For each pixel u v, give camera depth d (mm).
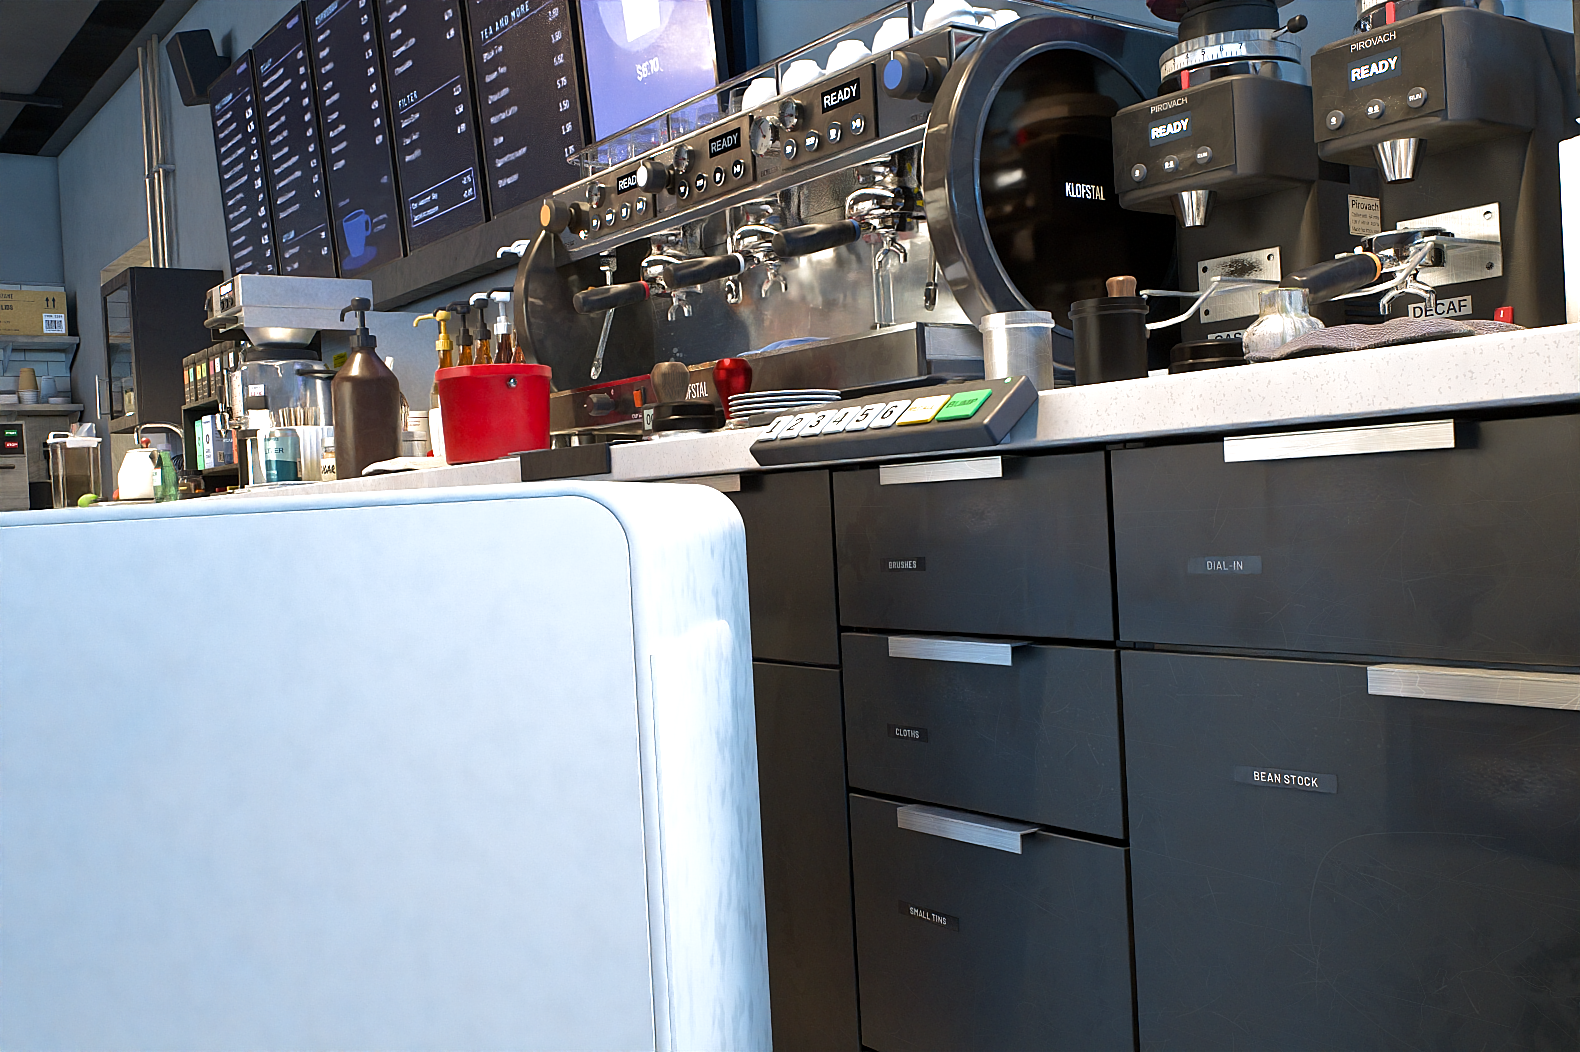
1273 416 945
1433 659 919
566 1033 916
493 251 3380
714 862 1049
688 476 1524
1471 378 839
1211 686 1031
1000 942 1214
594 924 912
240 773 942
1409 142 1307
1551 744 843
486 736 919
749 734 1241
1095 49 1605
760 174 1828
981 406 1100
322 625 932
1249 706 1007
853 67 1679
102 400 7062
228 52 5214
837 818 1381
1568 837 838
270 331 3384
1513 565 856
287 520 933
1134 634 1084
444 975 926
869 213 1724
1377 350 886
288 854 938
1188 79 1505
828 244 1701
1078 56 1593
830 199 1920
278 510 934
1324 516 953
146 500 3904
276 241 4589
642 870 907
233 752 942
